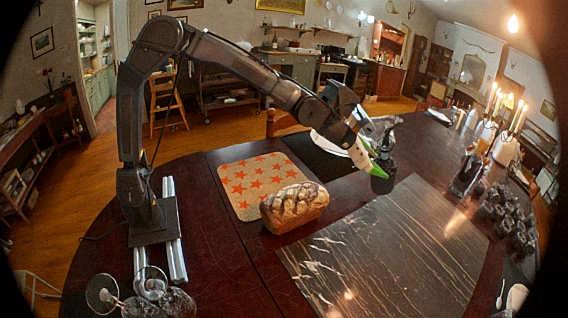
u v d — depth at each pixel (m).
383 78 3.881
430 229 0.459
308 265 0.393
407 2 3.377
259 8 2.367
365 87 3.569
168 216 0.423
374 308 0.297
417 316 0.257
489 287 0.241
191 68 2.250
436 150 0.889
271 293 0.338
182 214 0.480
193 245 0.411
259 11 2.418
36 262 0.575
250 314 0.297
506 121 3.150
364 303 0.310
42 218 0.907
